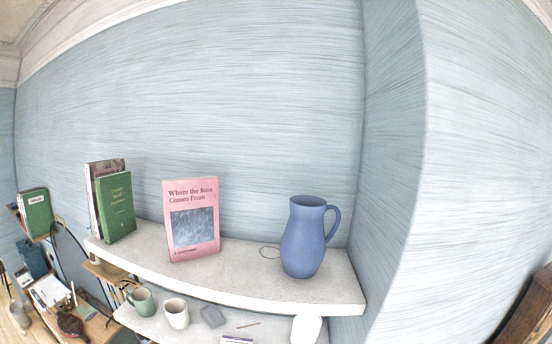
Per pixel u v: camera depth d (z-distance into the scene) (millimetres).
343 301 346
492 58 189
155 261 423
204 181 467
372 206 415
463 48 200
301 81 527
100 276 537
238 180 583
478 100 208
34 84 694
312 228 410
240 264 473
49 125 689
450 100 218
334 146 540
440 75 215
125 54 577
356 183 545
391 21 303
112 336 619
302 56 517
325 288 392
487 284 238
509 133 202
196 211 463
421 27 210
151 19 548
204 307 608
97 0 562
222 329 540
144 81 580
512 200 213
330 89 521
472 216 232
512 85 186
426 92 226
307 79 525
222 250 529
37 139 729
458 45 201
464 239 238
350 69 507
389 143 354
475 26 186
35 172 774
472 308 249
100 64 596
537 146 185
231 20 523
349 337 367
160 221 639
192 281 381
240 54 535
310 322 476
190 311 597
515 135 199
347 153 538
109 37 577
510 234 219
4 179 718
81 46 601
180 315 493
